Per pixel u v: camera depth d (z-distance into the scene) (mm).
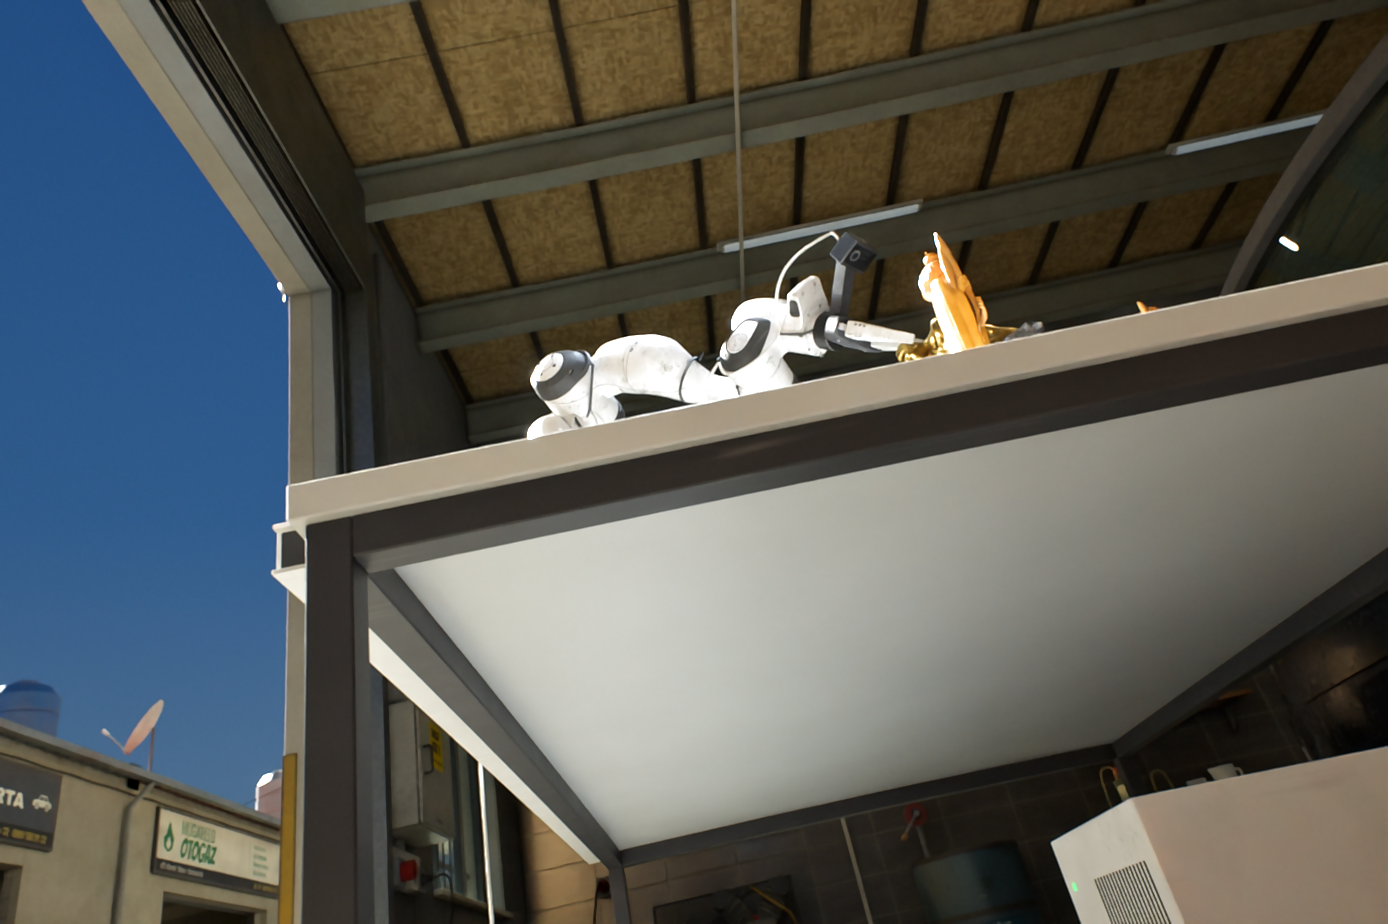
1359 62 5941
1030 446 879
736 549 947
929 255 1149
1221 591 1409
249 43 3625
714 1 4671
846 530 960
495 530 737
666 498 749
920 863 5213
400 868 3584
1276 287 787
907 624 1262
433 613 931
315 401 4129
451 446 6295
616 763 1587
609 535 864
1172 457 963
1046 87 5572
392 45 4542
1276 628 1647
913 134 5660
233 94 3536
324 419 4081
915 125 5604
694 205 5783
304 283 4368
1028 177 6182
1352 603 1465
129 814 13244
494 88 4835
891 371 769
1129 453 935
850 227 6133
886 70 5161
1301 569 1388
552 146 5090
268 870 16794
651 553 915
